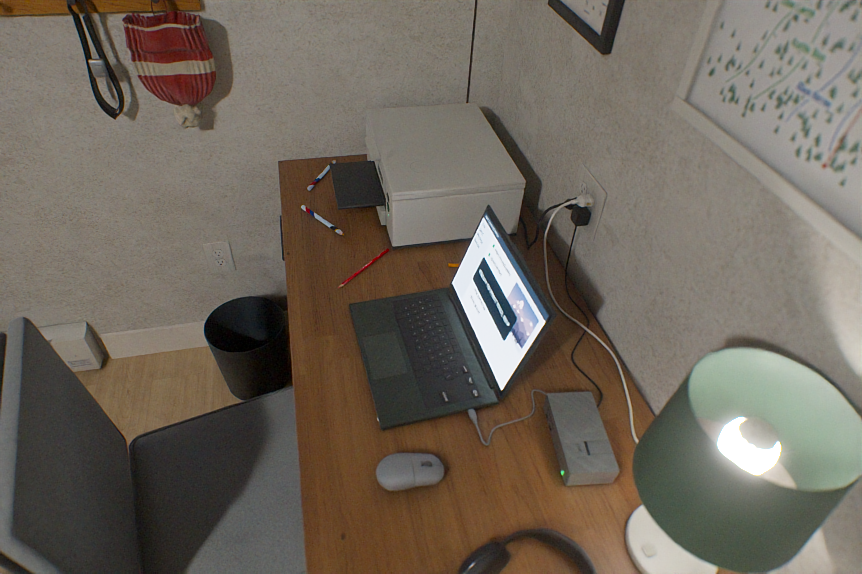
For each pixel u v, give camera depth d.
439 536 0.878
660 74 0.942
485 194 1.329
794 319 0.737
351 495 0.920
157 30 1.277
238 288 1.969
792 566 0.794
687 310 0.950
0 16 1.285
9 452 0.785
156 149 1.573
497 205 1.359
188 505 1.179
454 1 1.488
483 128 1.511
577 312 1.252
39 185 1.566
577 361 1.149
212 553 1.112
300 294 1.255
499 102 1.701
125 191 1.635
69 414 0.998
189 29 1.293
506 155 1.412
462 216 1.357
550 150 1.395
